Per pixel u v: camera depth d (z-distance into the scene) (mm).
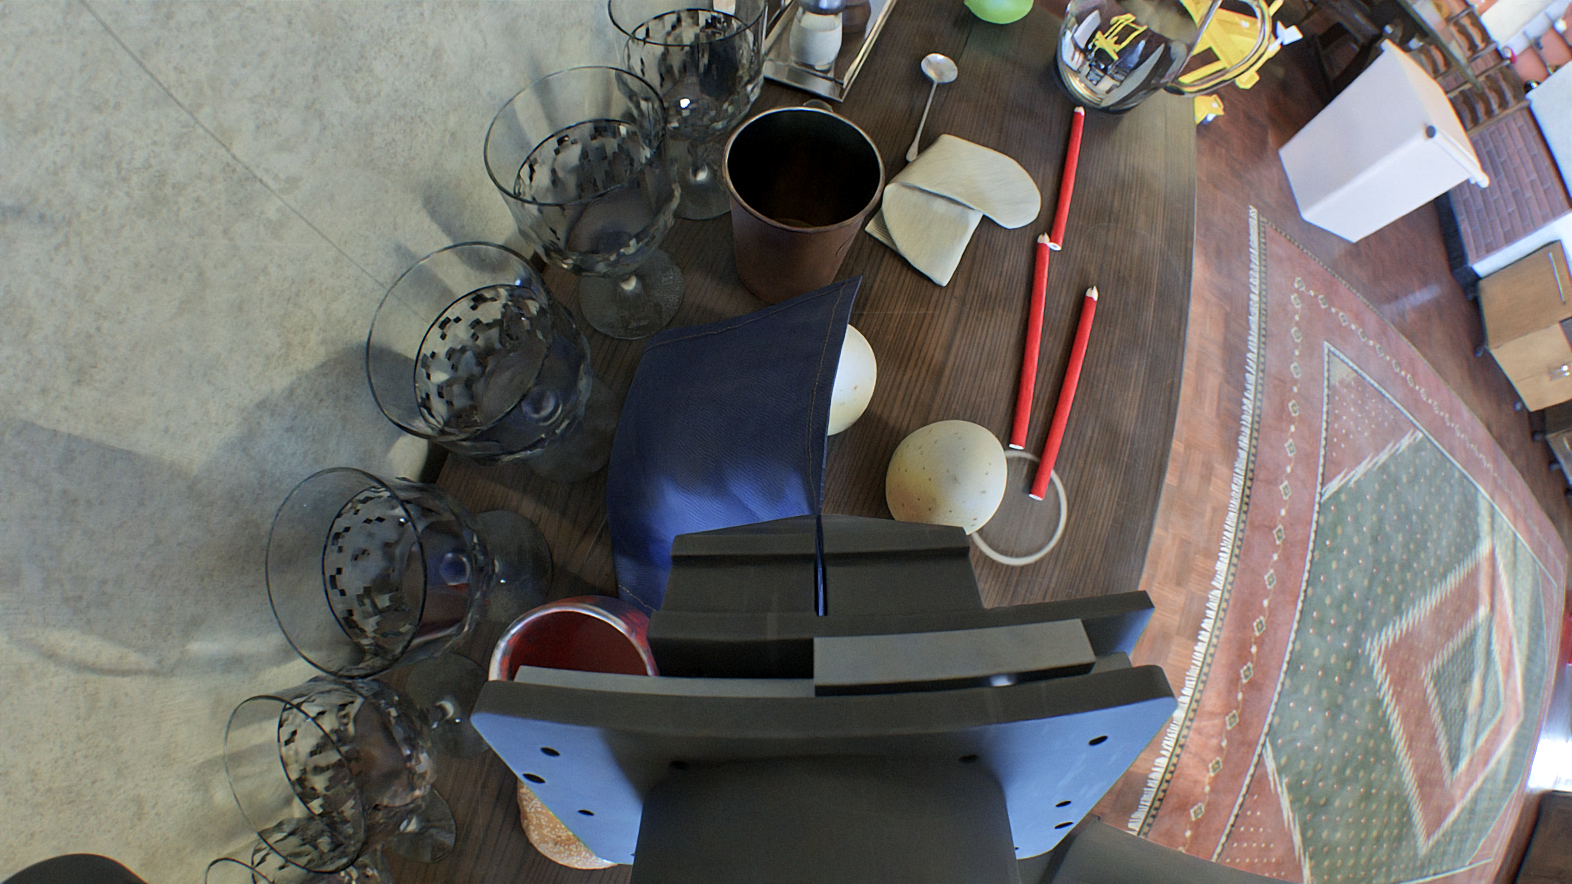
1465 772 1060
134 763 132
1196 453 1248
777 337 285
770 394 250
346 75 173
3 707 62
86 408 107
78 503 108
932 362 383
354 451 282
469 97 255
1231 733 1091
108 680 122
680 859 62
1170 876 129
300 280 201
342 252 220
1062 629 76
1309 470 1266
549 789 83
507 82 278
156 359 136
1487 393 1481
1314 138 1358
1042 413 381
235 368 179
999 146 430
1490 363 1531
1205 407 1278
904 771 68
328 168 189
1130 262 417
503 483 345
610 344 370
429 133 241
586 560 339
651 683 80
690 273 384
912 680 72
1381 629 1178
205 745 186
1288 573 1194
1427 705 1127
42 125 58
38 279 76
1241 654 1138
